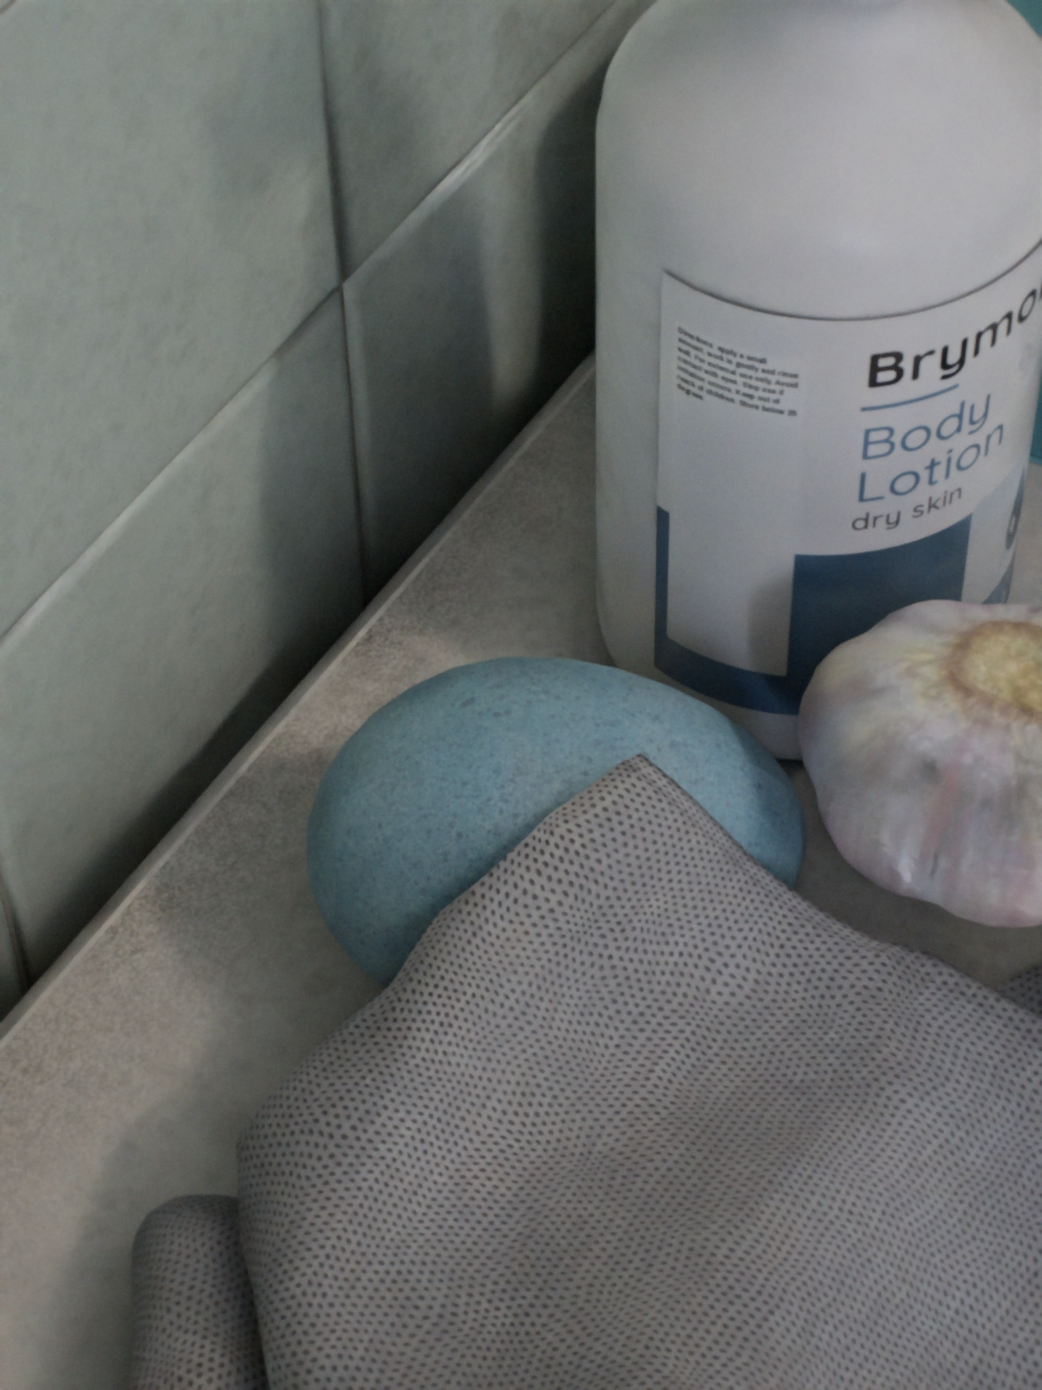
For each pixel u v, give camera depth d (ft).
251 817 1.844
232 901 1.806
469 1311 1.490
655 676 1.847
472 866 1.608
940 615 1.640
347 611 2.113
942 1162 1.578
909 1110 1.584
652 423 1.702
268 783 1.859
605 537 1.829
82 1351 1.631
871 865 1.611
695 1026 1.610
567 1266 1.500
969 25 1.578
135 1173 1.696
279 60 1.751
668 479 1.714
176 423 1.817
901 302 1.581
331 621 2.098
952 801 1.578
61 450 1.723
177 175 1.710
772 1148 1.552
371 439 2.038
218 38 1.689
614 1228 1.514
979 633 1.615
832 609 1.744
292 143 1.800
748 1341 1.460
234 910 1.802
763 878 1.643
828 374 1.611
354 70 1.826
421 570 1.960
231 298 1.813
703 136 1.572
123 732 1.915
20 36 1.537
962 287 1.589
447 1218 1.521
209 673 1.979
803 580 1.727
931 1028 1.621
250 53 1.722
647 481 1.735
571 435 2.030
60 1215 1.681
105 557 1.812
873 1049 1.607
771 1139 1.557
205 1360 1.511
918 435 1.654
